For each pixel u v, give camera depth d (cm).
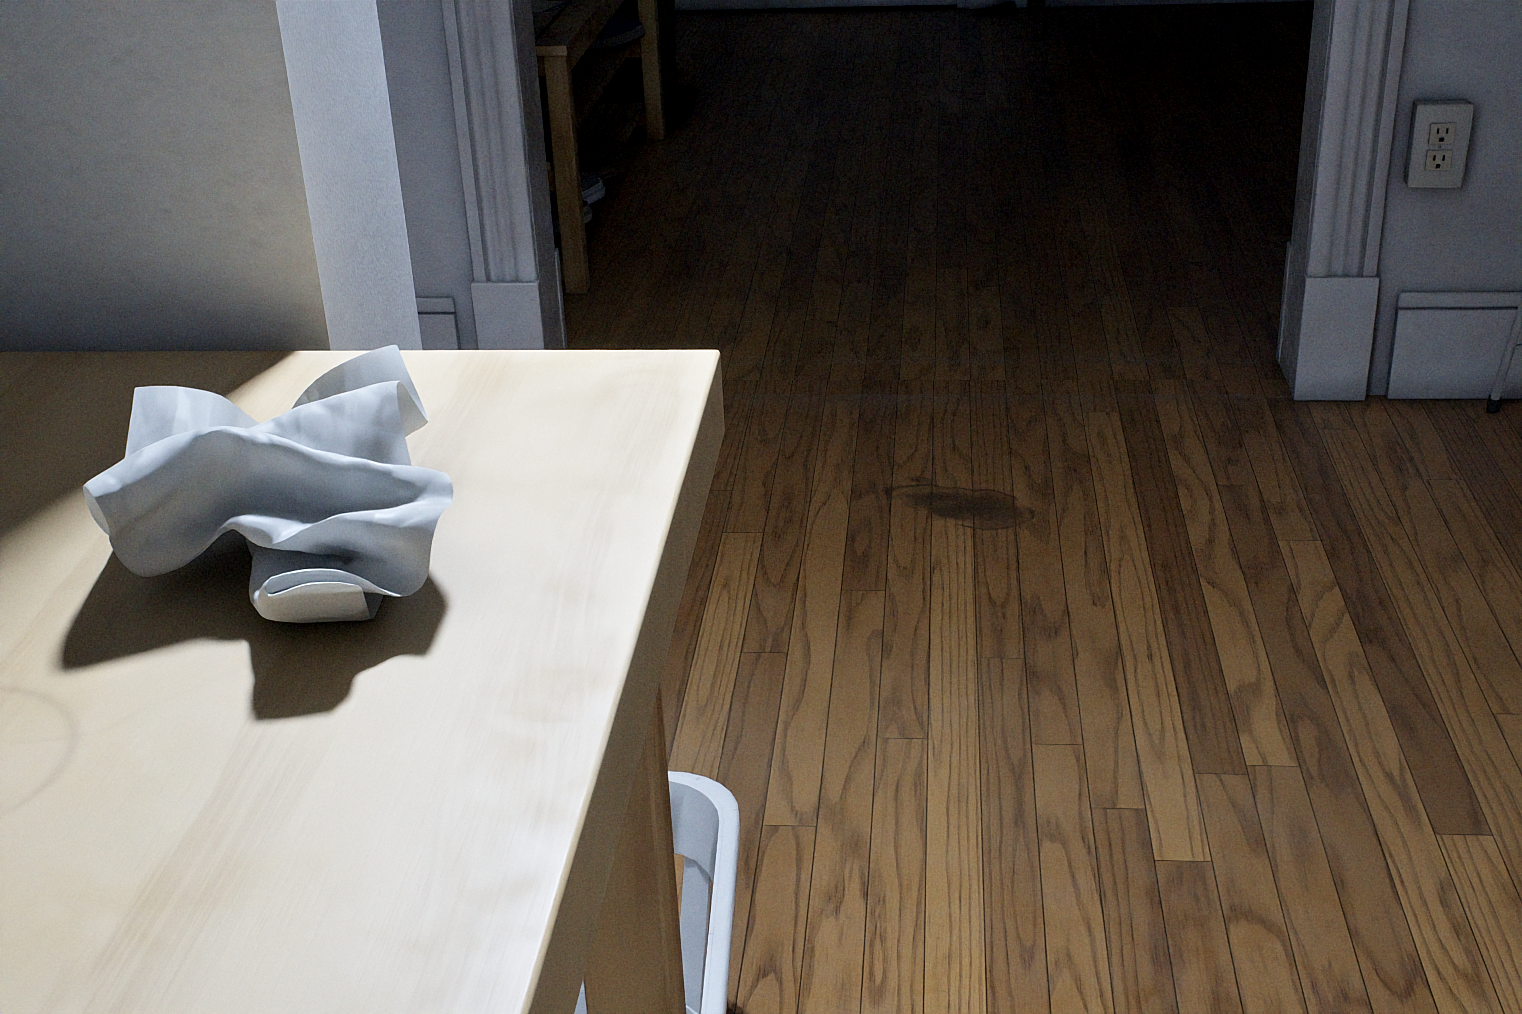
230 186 69.9
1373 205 265.6
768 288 334.2
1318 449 264.5
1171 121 423.1
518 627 50.9
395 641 50.5
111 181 70.3
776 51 502.3
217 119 68.7
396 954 38.8
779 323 318.2
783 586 235.0
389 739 46.2
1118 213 364.6
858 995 166.6
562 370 67.6
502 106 271.1
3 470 61.7
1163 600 227.8
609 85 437.8
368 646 50.3
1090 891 178.4
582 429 62.7
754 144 420.2
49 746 46.5
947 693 210.9
